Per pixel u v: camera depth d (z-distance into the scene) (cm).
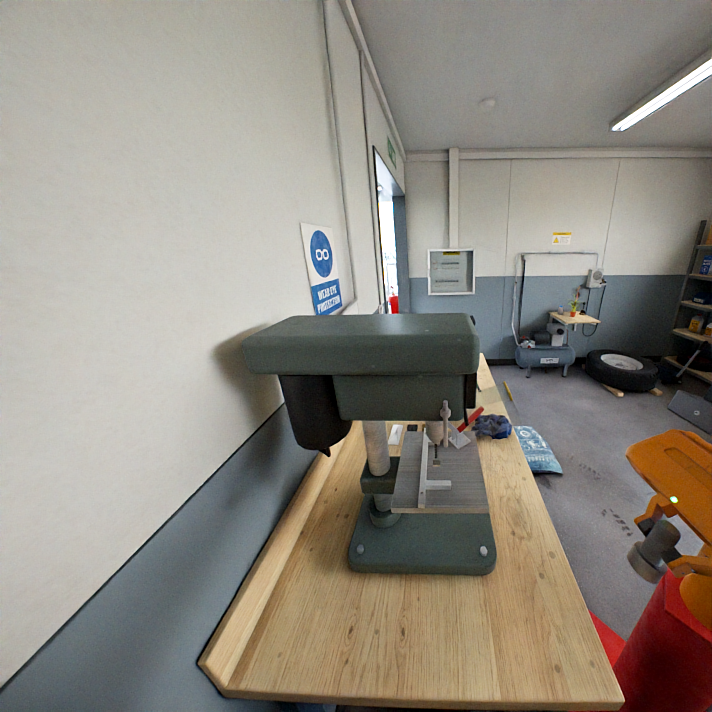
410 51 120.3
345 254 93.2
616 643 89.5
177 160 31.7
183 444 32.1
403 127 199.1
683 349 313.4
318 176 71.5
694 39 112.9
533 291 293.2
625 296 292.6
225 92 39.0
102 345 24.2
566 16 102.0
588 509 140.9
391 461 54.2
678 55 123.0
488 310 301.9
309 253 65.9
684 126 198.3
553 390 264.2
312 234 67.4
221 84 38.2
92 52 23.1
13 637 18.0
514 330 309.5
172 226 31.2
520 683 34.8
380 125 150.3
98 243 23.9
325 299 75.3
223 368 39.0
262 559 43.6
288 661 37.1
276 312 52.7
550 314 295.5
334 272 82.1
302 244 63.2
